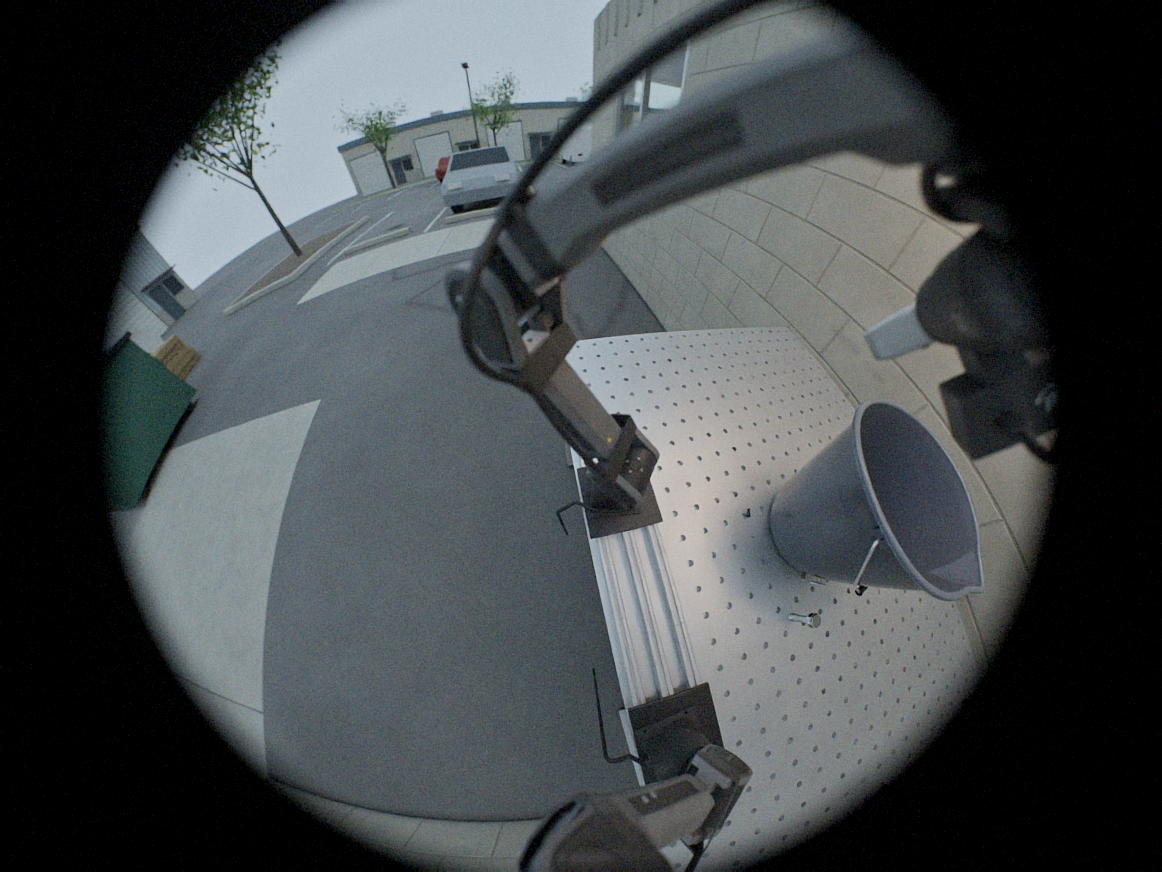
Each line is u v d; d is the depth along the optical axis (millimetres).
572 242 111
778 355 713
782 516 377
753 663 290
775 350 727
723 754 145
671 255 1699
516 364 195
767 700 248
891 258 435
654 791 94
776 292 938
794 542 334
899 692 183
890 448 297
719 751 150
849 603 315
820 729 195
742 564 391
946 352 352
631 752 476
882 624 273
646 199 80
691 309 1653
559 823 62
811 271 735
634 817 67
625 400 603
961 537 156
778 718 226
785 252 820
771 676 271
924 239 324
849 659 255
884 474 315
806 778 147
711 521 441
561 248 116
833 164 474
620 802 79
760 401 604
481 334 181
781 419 571
